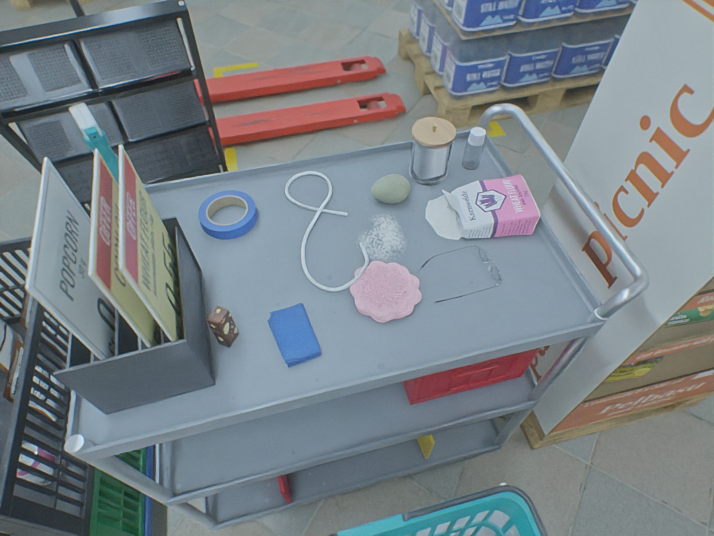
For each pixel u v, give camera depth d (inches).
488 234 35.36
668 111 29.58
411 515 24.71
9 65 43.35
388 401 42.71
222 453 40.14
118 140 55.15
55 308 20.67
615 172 35.03
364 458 53.19
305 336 30.43
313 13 127.15
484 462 58.57
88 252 25.75
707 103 27.02
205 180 39.18
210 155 65.81
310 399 28.19
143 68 47.16
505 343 30.60
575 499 56.12
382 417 41.85
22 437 32.44
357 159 41.33
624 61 32.15
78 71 45.34
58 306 20.98
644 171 32.37
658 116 30.37
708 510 55.50
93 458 26.82
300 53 115.38
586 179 38.34
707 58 26.51
